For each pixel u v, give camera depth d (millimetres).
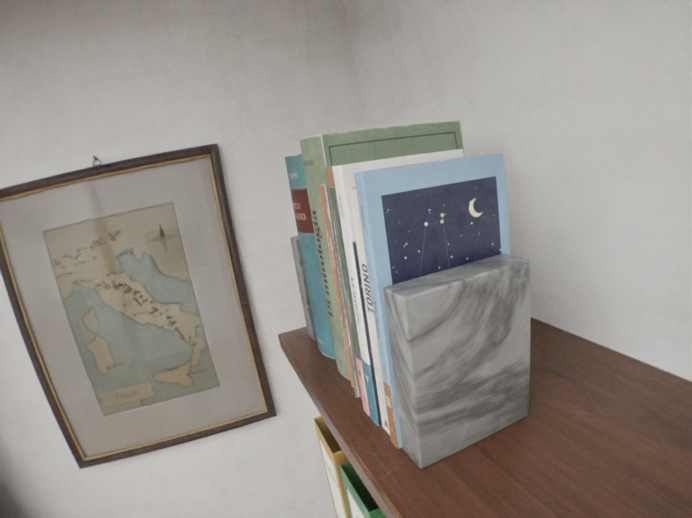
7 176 607
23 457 685
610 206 362
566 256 431
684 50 250
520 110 443
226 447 861
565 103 381
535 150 438
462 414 286
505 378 297
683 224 292
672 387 301
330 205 343
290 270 850
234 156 766
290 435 917
